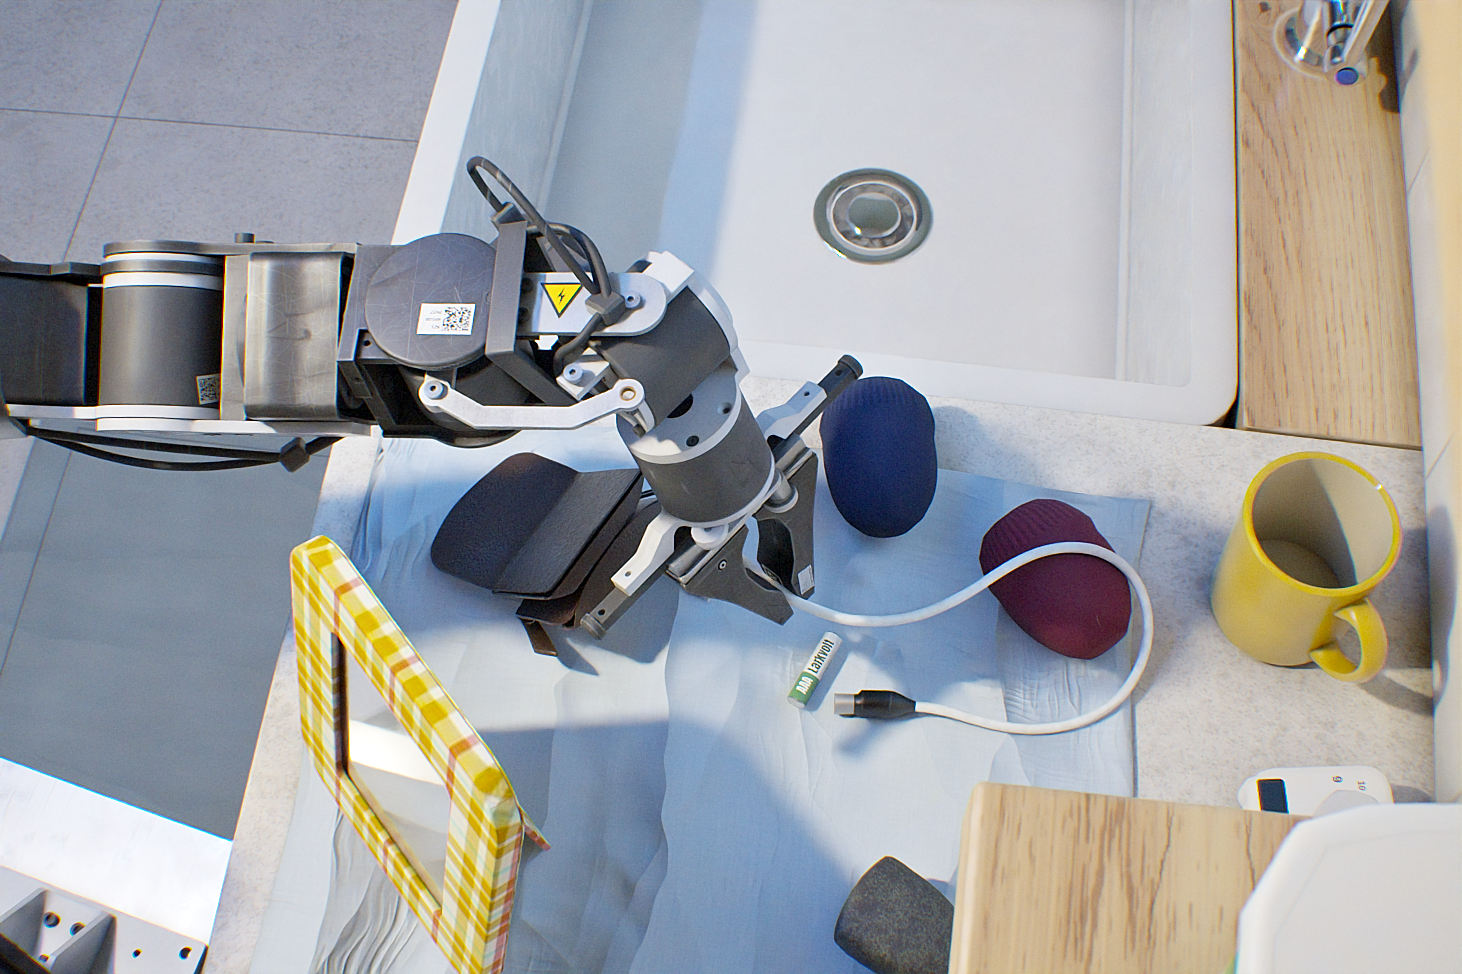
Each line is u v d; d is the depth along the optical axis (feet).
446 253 2.626
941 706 3.261
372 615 2.628
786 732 3.274
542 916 3.122
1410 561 3.419
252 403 2.642
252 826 3.206
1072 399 3.633
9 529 6.840
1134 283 4.557
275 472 6.936
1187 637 3.354
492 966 2.934
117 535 6.818
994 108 4.957
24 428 2.809
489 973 2.952
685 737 3.272
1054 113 4.947
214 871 4.617
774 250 4.744
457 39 4.090
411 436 2.786
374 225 7.494
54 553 6.785
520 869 3.161
